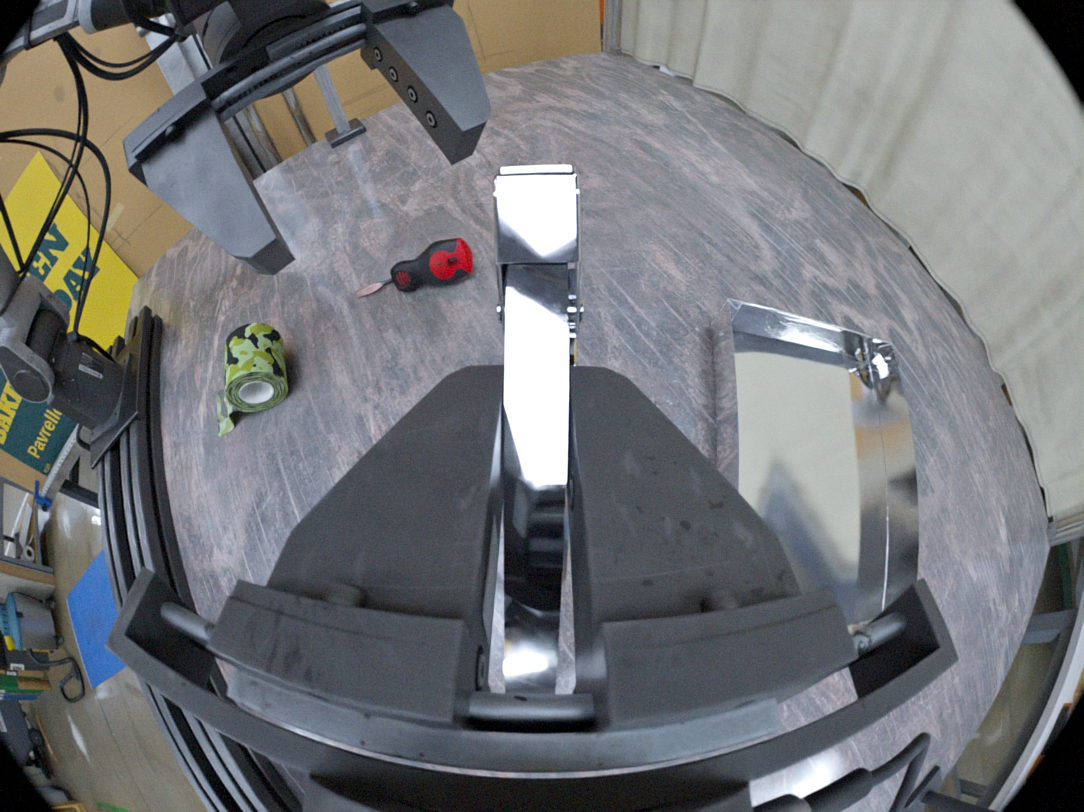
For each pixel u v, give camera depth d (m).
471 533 0.057
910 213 0.298
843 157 0.346
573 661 0.199
